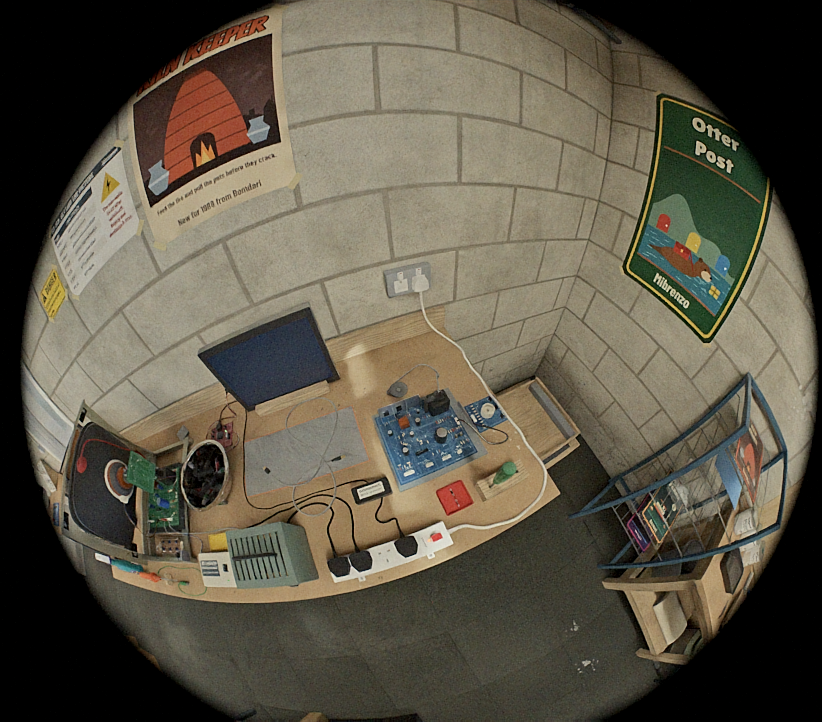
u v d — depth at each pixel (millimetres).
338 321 772
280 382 703
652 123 247
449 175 541
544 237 829
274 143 312
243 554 341
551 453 1197
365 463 627
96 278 199
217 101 145
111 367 375
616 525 983
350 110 321
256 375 640
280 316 555
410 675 535
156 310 412
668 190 398
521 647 604
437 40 184
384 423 692
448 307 927
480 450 636
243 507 518
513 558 993
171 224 302
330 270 632
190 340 542
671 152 272
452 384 789
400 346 909
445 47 207
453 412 710
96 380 336
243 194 368
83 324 215
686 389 632
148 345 451
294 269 580
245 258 487
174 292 422
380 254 661
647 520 577
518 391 1520
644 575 573
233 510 506
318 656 575
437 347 899
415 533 477
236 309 570
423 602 865
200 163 246
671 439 734
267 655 489
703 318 483
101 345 309
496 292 969
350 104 307
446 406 684
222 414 726
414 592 906
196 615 507
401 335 910
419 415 709
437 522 520
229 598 317
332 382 812
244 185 353
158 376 535
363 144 404
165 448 581
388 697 402
